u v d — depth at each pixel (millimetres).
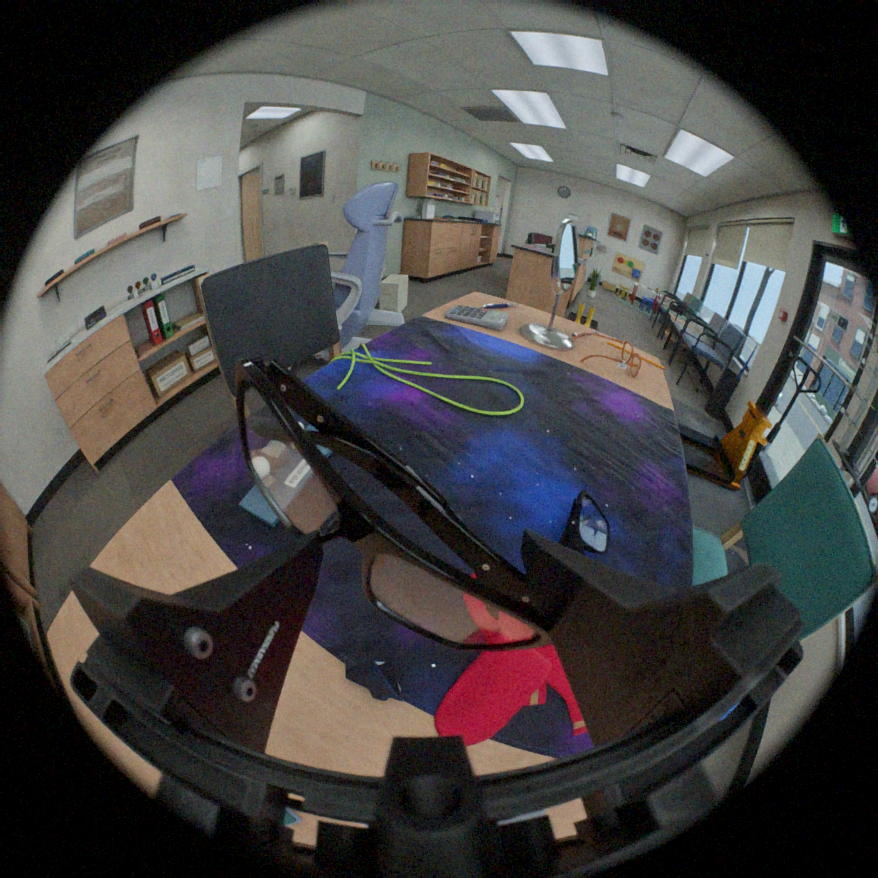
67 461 854
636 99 754
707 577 501
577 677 61
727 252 2113
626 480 364
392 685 174
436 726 157
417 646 208
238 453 336
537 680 178
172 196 899
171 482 286
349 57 710
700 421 1967
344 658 192
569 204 5072
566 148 2789
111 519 835
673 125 845
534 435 413
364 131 1848
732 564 960
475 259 4532
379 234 1407
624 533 301
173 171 757
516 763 131
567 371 570
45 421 608
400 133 2199
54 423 697
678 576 254
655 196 3474
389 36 492
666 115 754
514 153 3869
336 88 1191
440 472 349
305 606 80
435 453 370
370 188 1116
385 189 1183
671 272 4758
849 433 283
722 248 2254
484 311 725
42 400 552
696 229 3289
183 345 1643
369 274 1503
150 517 242
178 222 1084
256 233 3773
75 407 728
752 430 1213
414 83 1331
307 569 84
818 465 268
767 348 1361
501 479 349
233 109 719
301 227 2914
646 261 4969
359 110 1589
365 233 1313
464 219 4085
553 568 80
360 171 2200
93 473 976
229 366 656
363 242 1346
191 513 263
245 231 3555
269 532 267
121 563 186
